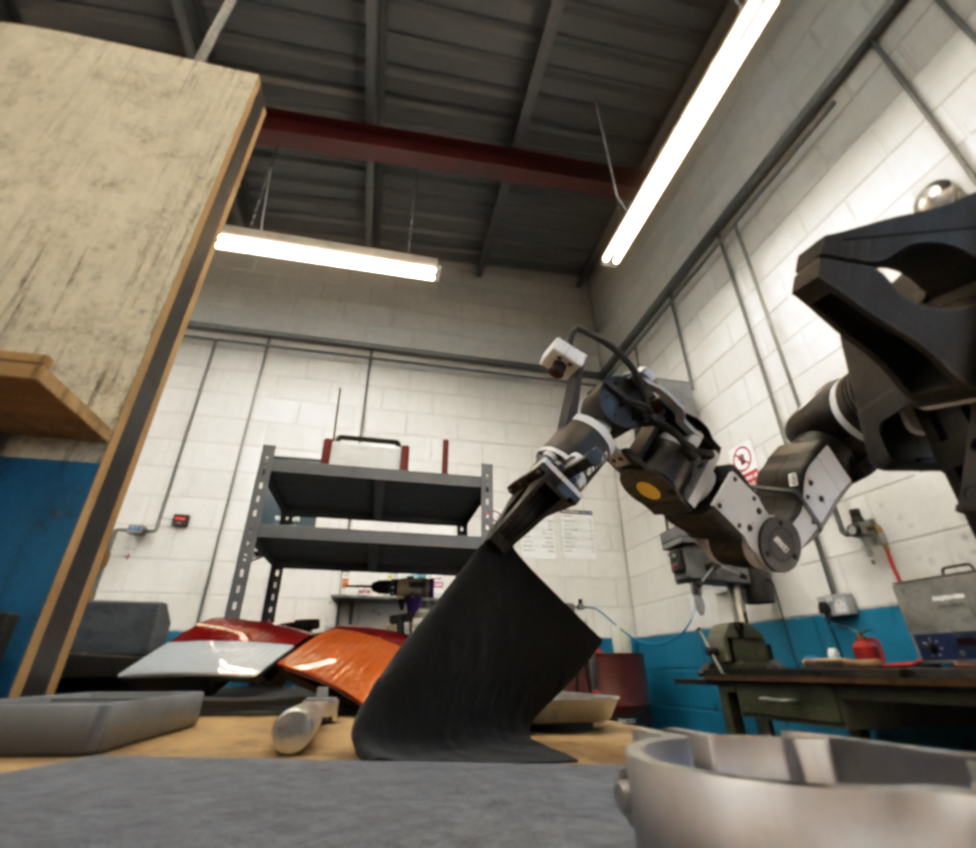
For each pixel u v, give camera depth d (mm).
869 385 486
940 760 101
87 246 706
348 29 3182
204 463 3602
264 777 227
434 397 4310
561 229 4857
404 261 3302
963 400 193
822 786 72
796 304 2516
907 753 107
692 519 490
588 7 3179
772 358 2646
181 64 939
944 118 1884
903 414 468
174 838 145
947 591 1503
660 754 117
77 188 750
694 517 485
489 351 4678
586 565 3909
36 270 671
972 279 193
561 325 5044
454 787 208
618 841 142
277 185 4133
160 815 168
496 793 198
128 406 623
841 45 2393
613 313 4730
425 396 4292
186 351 3980
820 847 69
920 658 1558
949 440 431
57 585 518
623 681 2922
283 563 1588
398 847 138
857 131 2258
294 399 4001
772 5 1825
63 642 537
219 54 3228
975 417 194
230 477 3598
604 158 4180
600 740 377
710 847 77
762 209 2828
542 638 402
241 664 613
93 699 419
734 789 77
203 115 887
